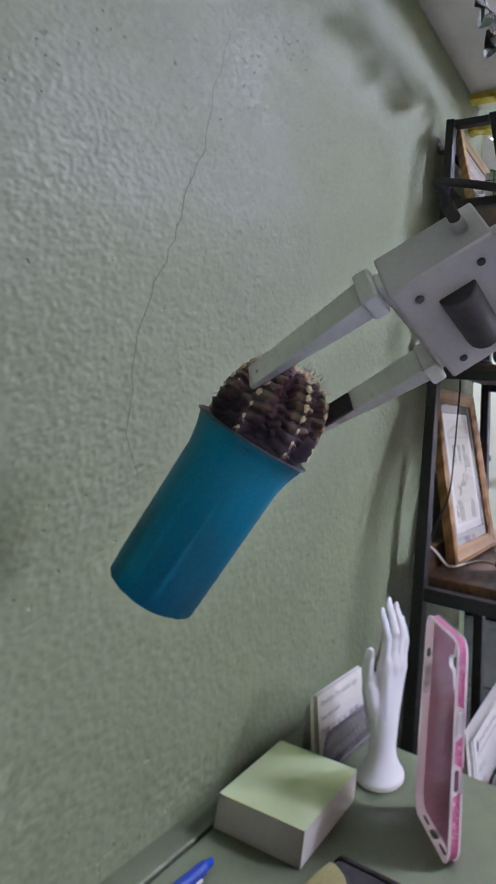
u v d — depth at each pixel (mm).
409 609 838
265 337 592
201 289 514
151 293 463
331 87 772
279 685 560
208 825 437
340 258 750
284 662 570
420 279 314
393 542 812
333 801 449
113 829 390
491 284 342
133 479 431
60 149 402
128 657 413
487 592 761
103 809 385
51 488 374
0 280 357
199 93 536
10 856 331
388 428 831
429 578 800
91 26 435
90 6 436
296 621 594
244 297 567
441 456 923
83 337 404
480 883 405
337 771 482
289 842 412
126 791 402
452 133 1108
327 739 510
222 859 405
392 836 442
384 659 532
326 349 697
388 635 540
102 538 403
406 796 490
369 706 516
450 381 1092
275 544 575
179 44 518
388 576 788
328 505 669
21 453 358
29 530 358
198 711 466
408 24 1068
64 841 360
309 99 717
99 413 410
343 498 701
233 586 516
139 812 409
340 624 668
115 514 414
